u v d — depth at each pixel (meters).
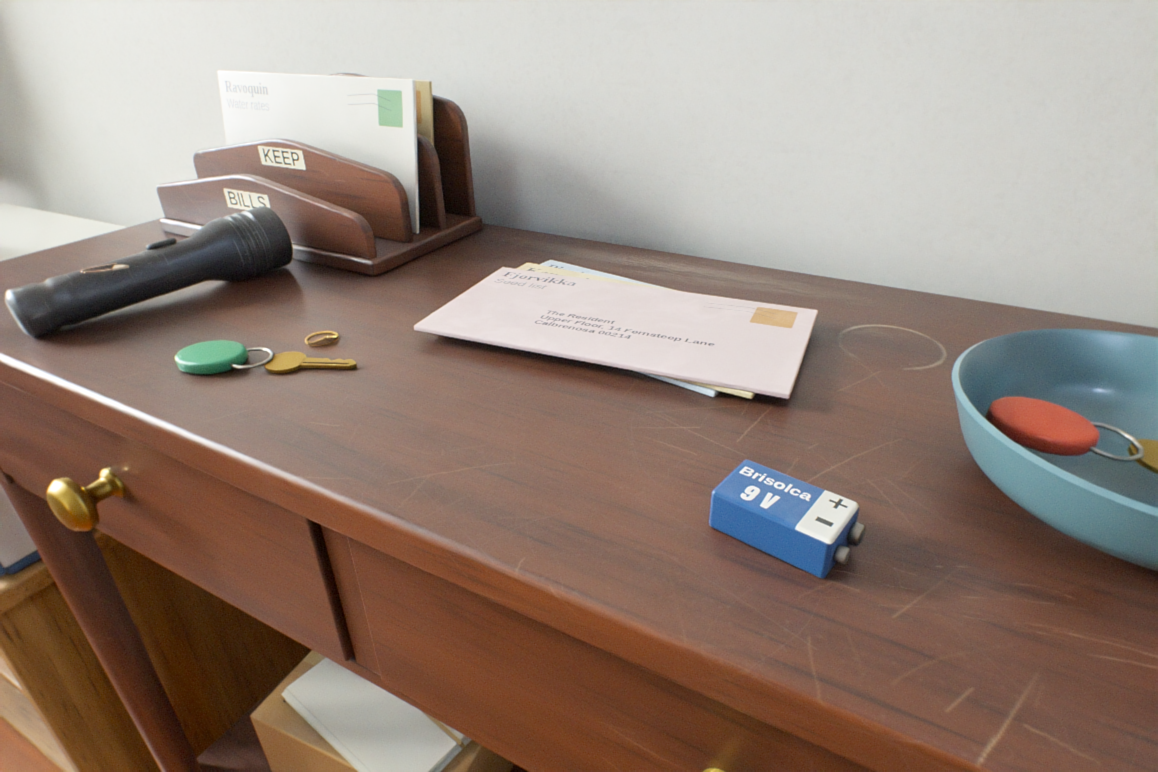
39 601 0.749
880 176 0.455
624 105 0.520
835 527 0.228
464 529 0.257
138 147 0.849
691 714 0.243
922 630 0.213
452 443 0.307
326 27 0.626
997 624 0.214
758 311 0.403
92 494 0.405
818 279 0.472
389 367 0.371
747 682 0.204
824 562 0.227
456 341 0.397
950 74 0.412
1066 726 0.184
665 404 0.332
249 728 0.826
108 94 0.831
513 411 0.329
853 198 0.470
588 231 0.584
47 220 0.869
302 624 0.375
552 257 0.522
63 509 0.391
